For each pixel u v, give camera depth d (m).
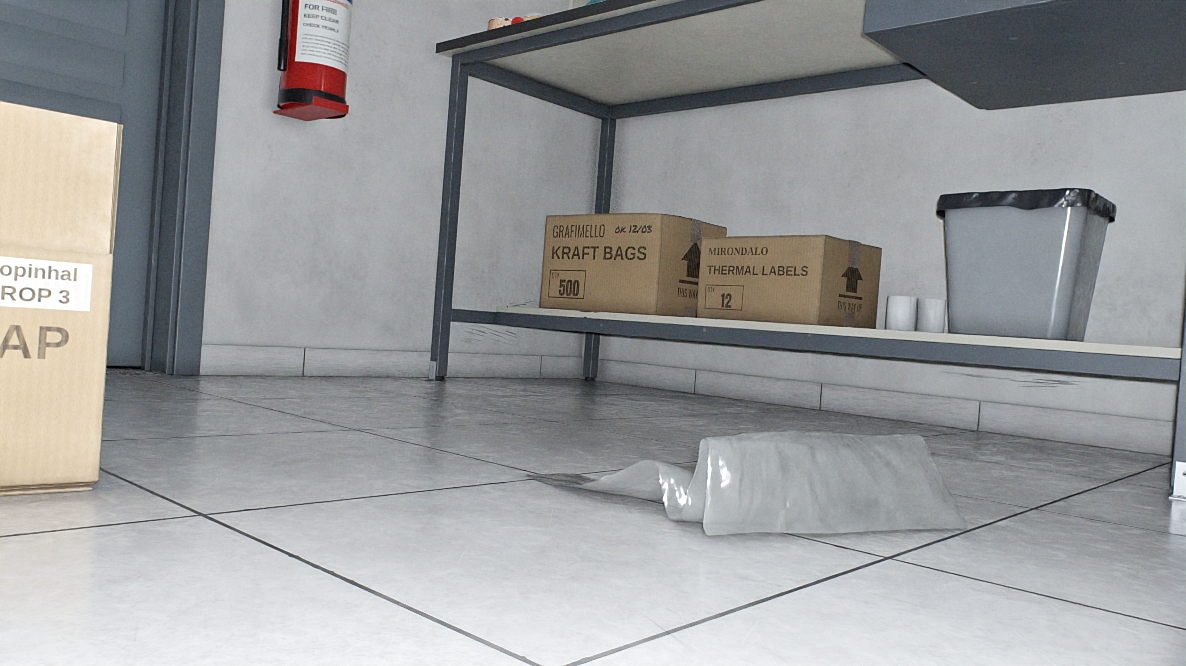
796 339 1.871
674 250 2.257
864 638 0.548
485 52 2.290
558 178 2.808
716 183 2.604
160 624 0.484
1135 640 0.583
